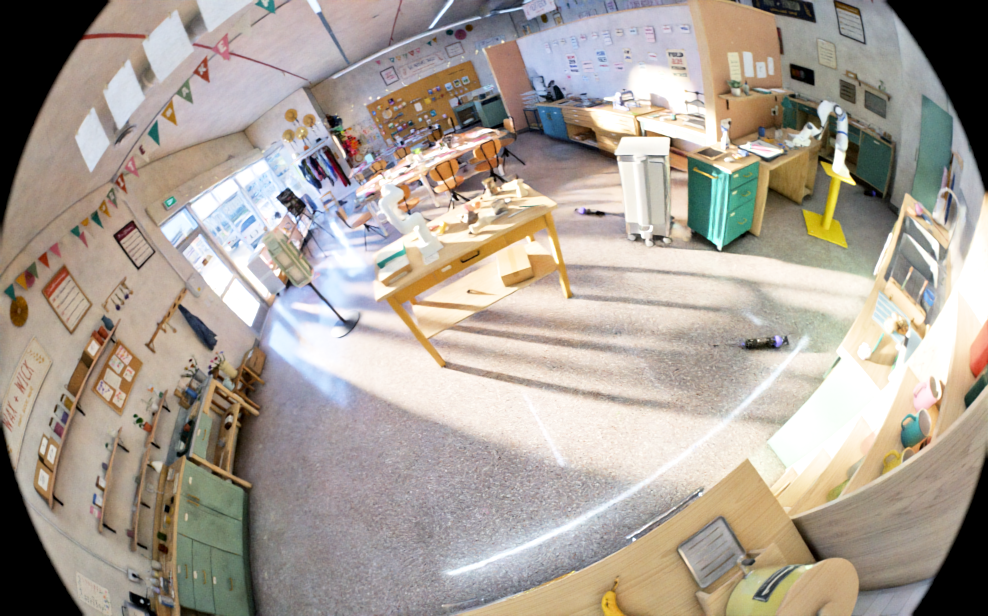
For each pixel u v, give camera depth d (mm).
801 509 527
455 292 2563
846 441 550
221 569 1299
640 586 537
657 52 2445
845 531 258
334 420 2495
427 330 2373
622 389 1852
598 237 2901
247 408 2823
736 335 1750
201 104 2253
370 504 1859
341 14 2633
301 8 1787
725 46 1402
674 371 1789
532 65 5006
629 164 2053
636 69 2953
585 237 2966
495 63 5049
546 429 1861
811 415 872
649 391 1774
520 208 1991
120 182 986
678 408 1630
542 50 4359
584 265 2706
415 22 5077
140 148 961
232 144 4939
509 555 1413
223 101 2826
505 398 2108
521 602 602
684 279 2216
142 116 1141
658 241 2591
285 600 1392
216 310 3363
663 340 1959
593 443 1698
